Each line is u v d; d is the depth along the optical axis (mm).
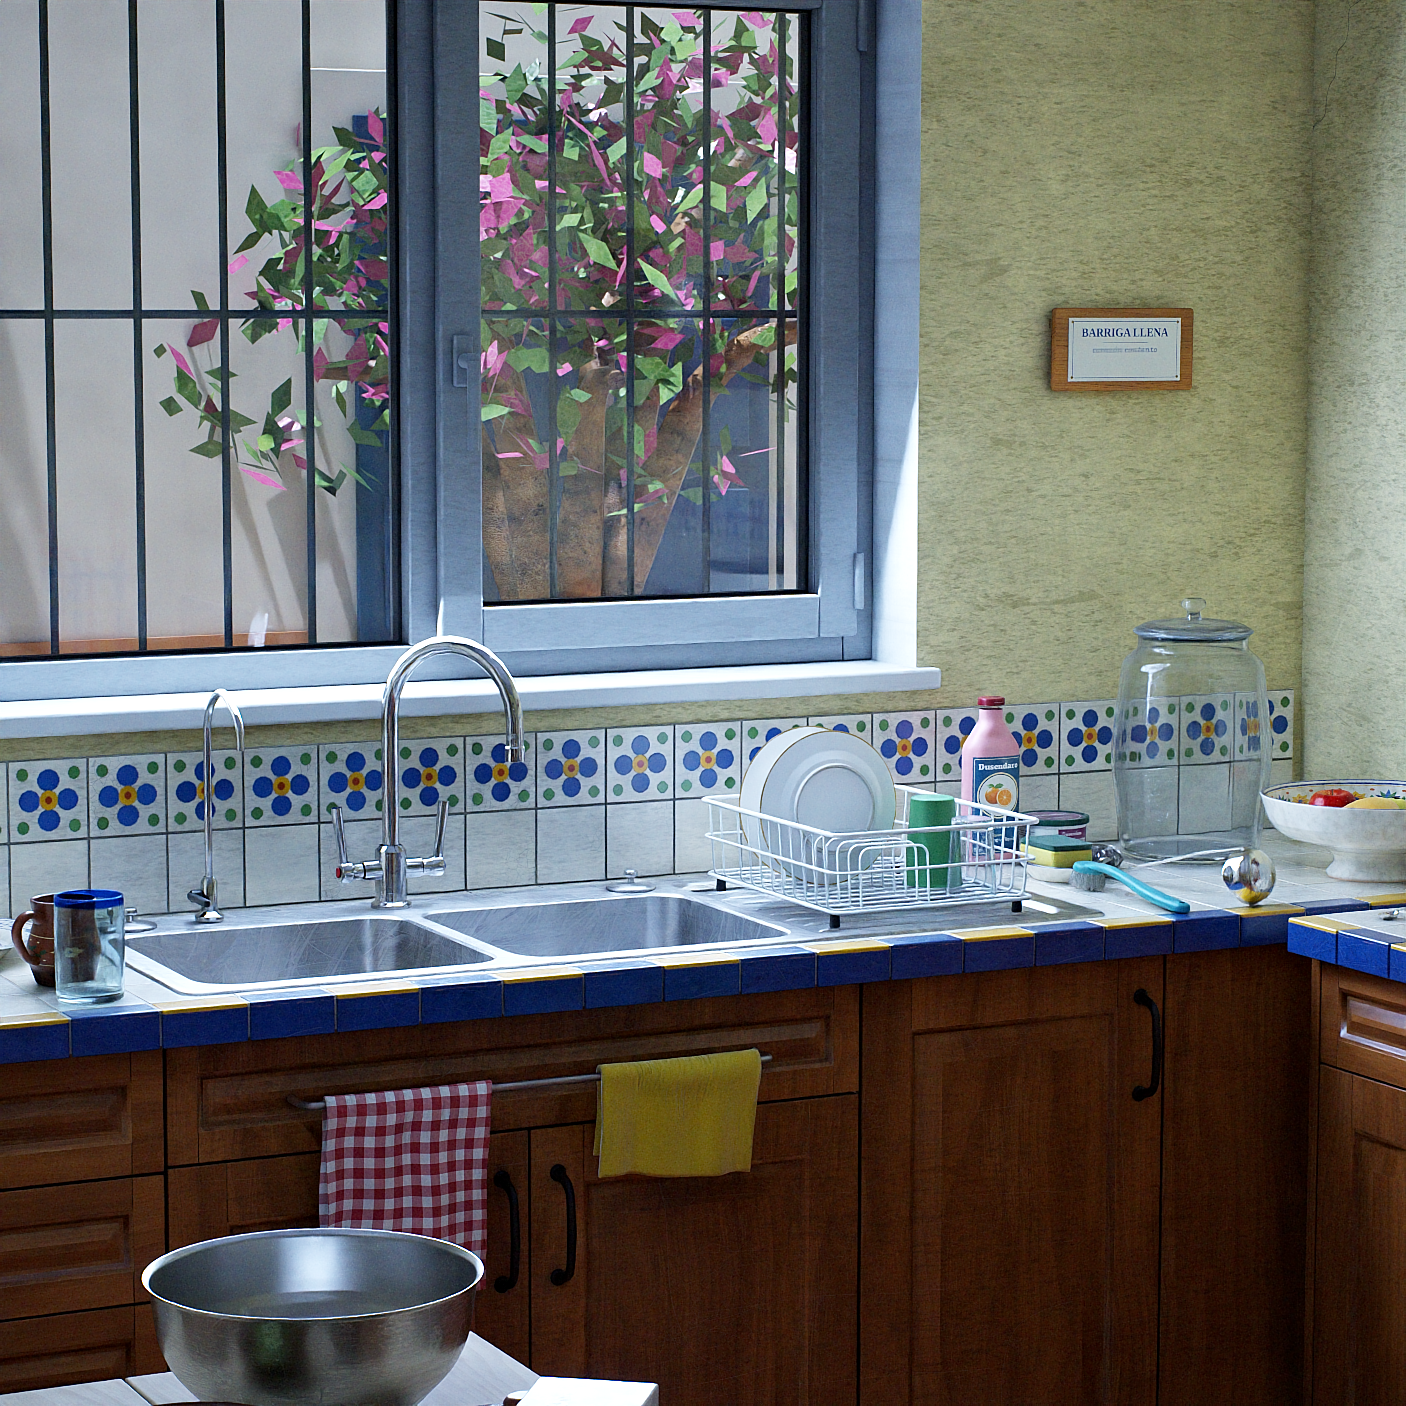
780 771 4724
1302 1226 4824
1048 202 5164
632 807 4950
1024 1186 4620
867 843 4632
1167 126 5241
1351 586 5325
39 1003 4070
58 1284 4051
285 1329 2605
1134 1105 4683
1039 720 5231
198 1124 4108
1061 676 5255
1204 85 5263
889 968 4450
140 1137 4077
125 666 4748
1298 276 5371
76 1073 4036
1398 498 5214
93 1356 4085
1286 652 5430
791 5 5065
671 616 5076
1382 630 5263
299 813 4733
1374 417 5256
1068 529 5235
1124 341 5218
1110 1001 4650
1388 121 5193
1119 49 5192
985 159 5111
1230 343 5328
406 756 4792
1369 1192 4596
